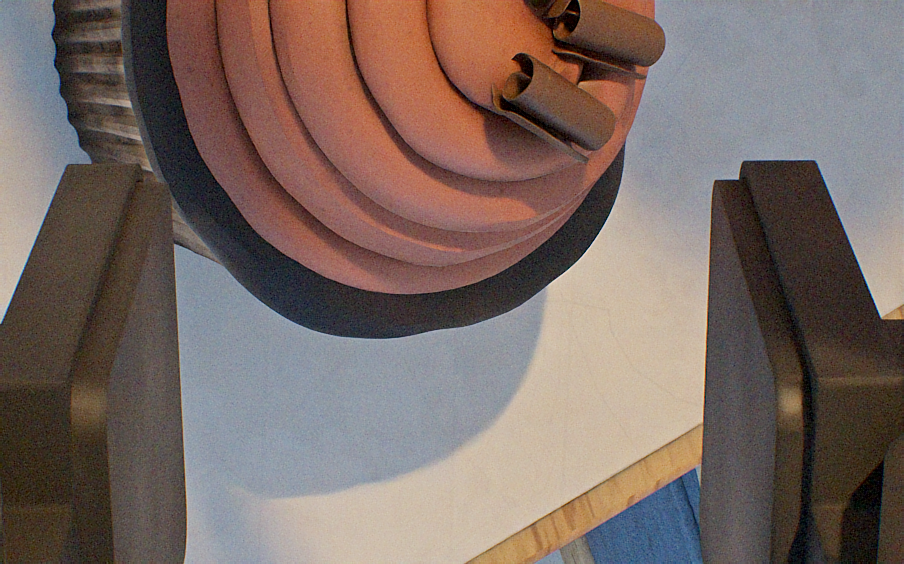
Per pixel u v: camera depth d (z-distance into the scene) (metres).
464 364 0.311
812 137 0.338
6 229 0.278
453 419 0.311
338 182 0.247
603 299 0.322
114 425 0.146
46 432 0.142
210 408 0.293
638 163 0.323
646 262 0.325
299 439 0.299
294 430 0.299
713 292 0.176
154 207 0.170
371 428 0.304
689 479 0.692
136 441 0.157
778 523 0.145
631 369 0.325
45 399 0.141
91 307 0.151
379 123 0.242
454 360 0.310
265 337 0.296
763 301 0.154
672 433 0.329
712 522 0.178
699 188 0.329
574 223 0.273
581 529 0.324
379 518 0.306
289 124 0.244
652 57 0.248
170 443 0.176
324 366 0.300
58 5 0.276
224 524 0.295
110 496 0.145
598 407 0.322
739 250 0.162
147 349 0.163
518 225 0.252
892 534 0.129
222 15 0.244
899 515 0.131
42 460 0.142
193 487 0.292
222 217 0.250
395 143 0.243
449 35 0.237
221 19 0.244
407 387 0.307
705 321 0.331
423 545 0.309
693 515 0.695
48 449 0.142
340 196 0.248
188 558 0.292
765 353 0.148
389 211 0.250
